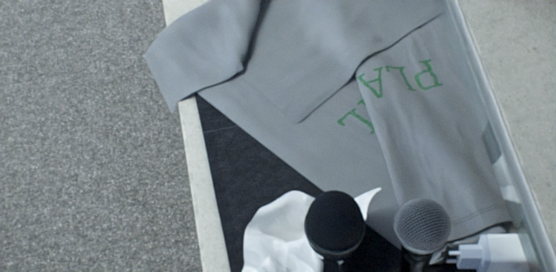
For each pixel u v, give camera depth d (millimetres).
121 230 1899
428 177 952
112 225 1906
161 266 1851
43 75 2124
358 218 721
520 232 925
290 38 1066
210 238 936
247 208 949
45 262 1868
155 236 1888
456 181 941
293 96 1017
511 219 922
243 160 981
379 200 945
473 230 915
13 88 2108
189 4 1106
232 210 949
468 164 953
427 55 1042
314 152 979
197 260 1855
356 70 1025
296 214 918
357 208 721
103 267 1856
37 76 2123
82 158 1998
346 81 1024
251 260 901
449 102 1007
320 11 1076
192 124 1013
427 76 1026
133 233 1894
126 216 1916
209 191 966
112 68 2127
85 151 2007
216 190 962
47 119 2057
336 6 1072
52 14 2222
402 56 1043
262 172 971
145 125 2037
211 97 1023
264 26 1078
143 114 2054
